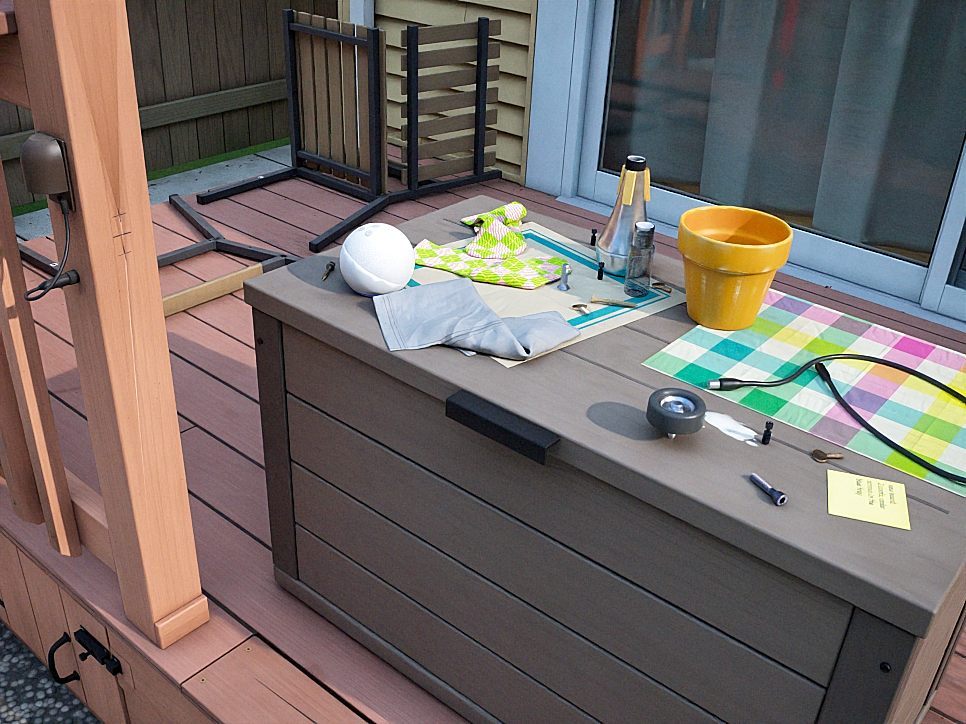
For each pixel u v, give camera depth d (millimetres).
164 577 1418
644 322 1255
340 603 1470
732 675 999
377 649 1440
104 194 1123
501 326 1152
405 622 1370
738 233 1282
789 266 2841
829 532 896
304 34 3078
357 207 3110
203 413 2025
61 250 1183
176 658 1441
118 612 1516
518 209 1511
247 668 1431
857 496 945
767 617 942
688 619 1011
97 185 1111
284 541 1504
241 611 1533
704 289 1217
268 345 1333
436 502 1220
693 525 948
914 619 824
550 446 1012
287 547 1505
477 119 3216
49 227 3901
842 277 2772
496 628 1235
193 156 4564
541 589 1149
